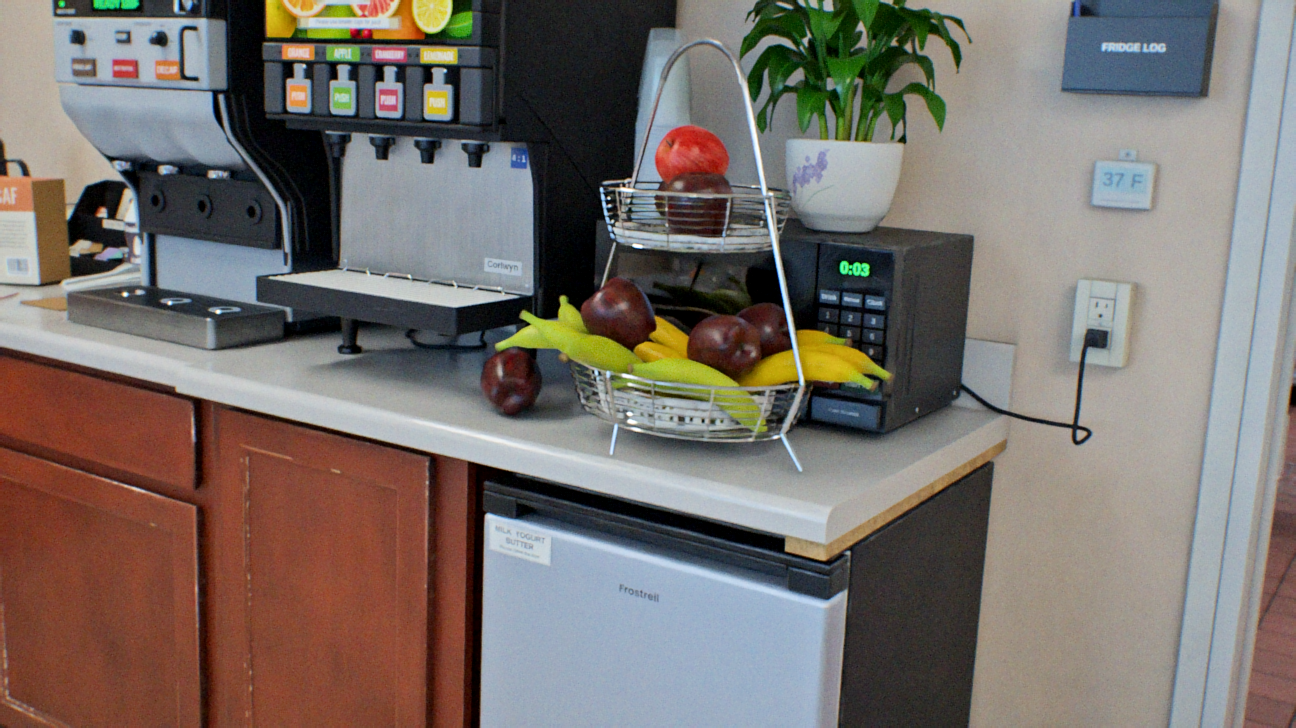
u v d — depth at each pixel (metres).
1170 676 1.858
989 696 2.011
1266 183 1.694
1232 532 1.773
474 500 1.797
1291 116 1.666
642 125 1.838
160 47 2.071
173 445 2.084
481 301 1.850
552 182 1.893
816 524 1.418
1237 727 1.883
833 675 1.498
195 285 2.384
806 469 1.566
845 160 1.766
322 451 1.897
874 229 1.910
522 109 1.813
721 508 1.482
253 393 1.892
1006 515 1.957
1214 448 1.773
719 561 1.571
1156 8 1.745
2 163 2.856
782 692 1.506
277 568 1.998
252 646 2.057
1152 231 1.790
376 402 1.809
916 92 1.801
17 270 2.672
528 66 1.811
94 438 2.198
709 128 2.143
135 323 2.201
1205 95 1.712
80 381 2.197
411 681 1.861
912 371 1.752
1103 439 1.864
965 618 1.893
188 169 2.327
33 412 2.285
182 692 2.160
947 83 1.917
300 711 2.015
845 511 1.452
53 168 3.131
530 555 1.684
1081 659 1.925
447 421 1.721
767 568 1.534
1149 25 1.709
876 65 1.764
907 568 1.657
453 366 2.072
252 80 2.096
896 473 1.568
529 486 1.697
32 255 2.659
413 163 2.006
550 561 1.668
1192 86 1.691
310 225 2.241
